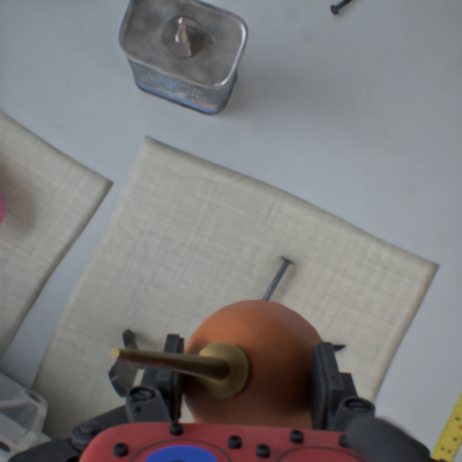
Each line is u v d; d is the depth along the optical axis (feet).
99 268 1.780
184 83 1.507
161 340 1.786
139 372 1.784
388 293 1.808
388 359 1.808
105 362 1.780
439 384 1.815
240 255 1.794
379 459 0.200
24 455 0.761
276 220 1.797
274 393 0.935
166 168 1.786
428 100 1.814
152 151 1.785
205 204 1.790
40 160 1.774
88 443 0.774
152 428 0.728
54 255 1.776
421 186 1.814
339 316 1.804
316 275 1.801
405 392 1.812
